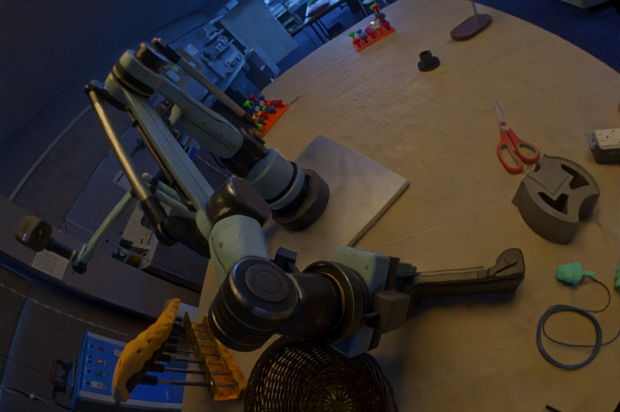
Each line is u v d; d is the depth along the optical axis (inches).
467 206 13.27
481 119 15.16
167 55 11.03
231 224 6.77
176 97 11.30
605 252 6.14
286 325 5.73
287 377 13.68
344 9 199.74
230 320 4.67
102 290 47.11
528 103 12.58
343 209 19.55
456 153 15.54
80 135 62.35
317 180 20.85
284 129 37.20
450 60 20.55
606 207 6.71
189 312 58.74
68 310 46.78
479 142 14.53
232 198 7.34
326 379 13.14
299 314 5.54
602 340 4.69
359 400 11.15
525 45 14.32
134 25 75.64
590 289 6.17
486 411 7.00
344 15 183.13
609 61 23.64
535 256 9.07
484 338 9.08
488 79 16.13
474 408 7.46
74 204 61.69
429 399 9.13
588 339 5.26
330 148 25.19
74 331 45.89
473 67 17.93
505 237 10.75
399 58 27.04
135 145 83.62
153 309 56.85
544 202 8.32
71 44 44.17
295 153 30.84
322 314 5.85
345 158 22.71
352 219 18.40
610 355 4.05
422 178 16.64
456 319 10.60
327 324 6.03
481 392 7.71
